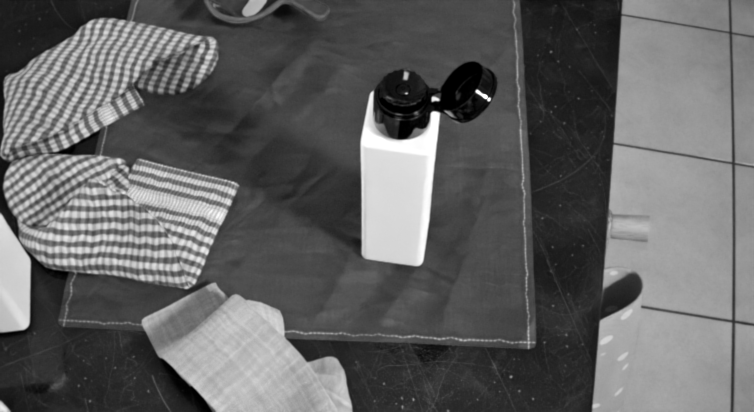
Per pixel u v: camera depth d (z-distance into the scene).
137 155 0.725
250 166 0.720
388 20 0.794
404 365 0.641
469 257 0.682
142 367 0.639
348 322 0.656
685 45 1.978
